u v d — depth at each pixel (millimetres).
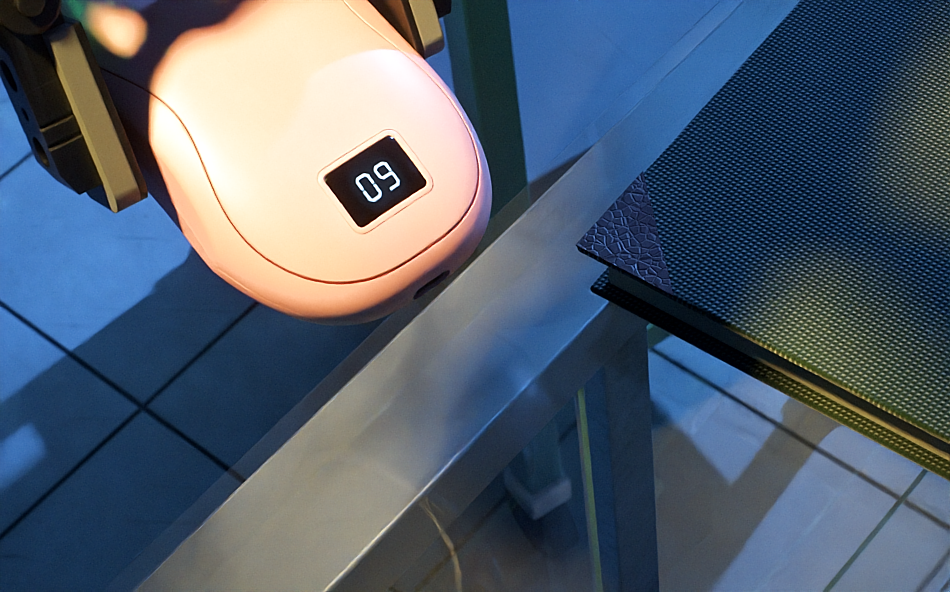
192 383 1690
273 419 1658
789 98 563
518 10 1469
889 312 513
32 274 1786
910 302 514
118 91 379
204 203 372
